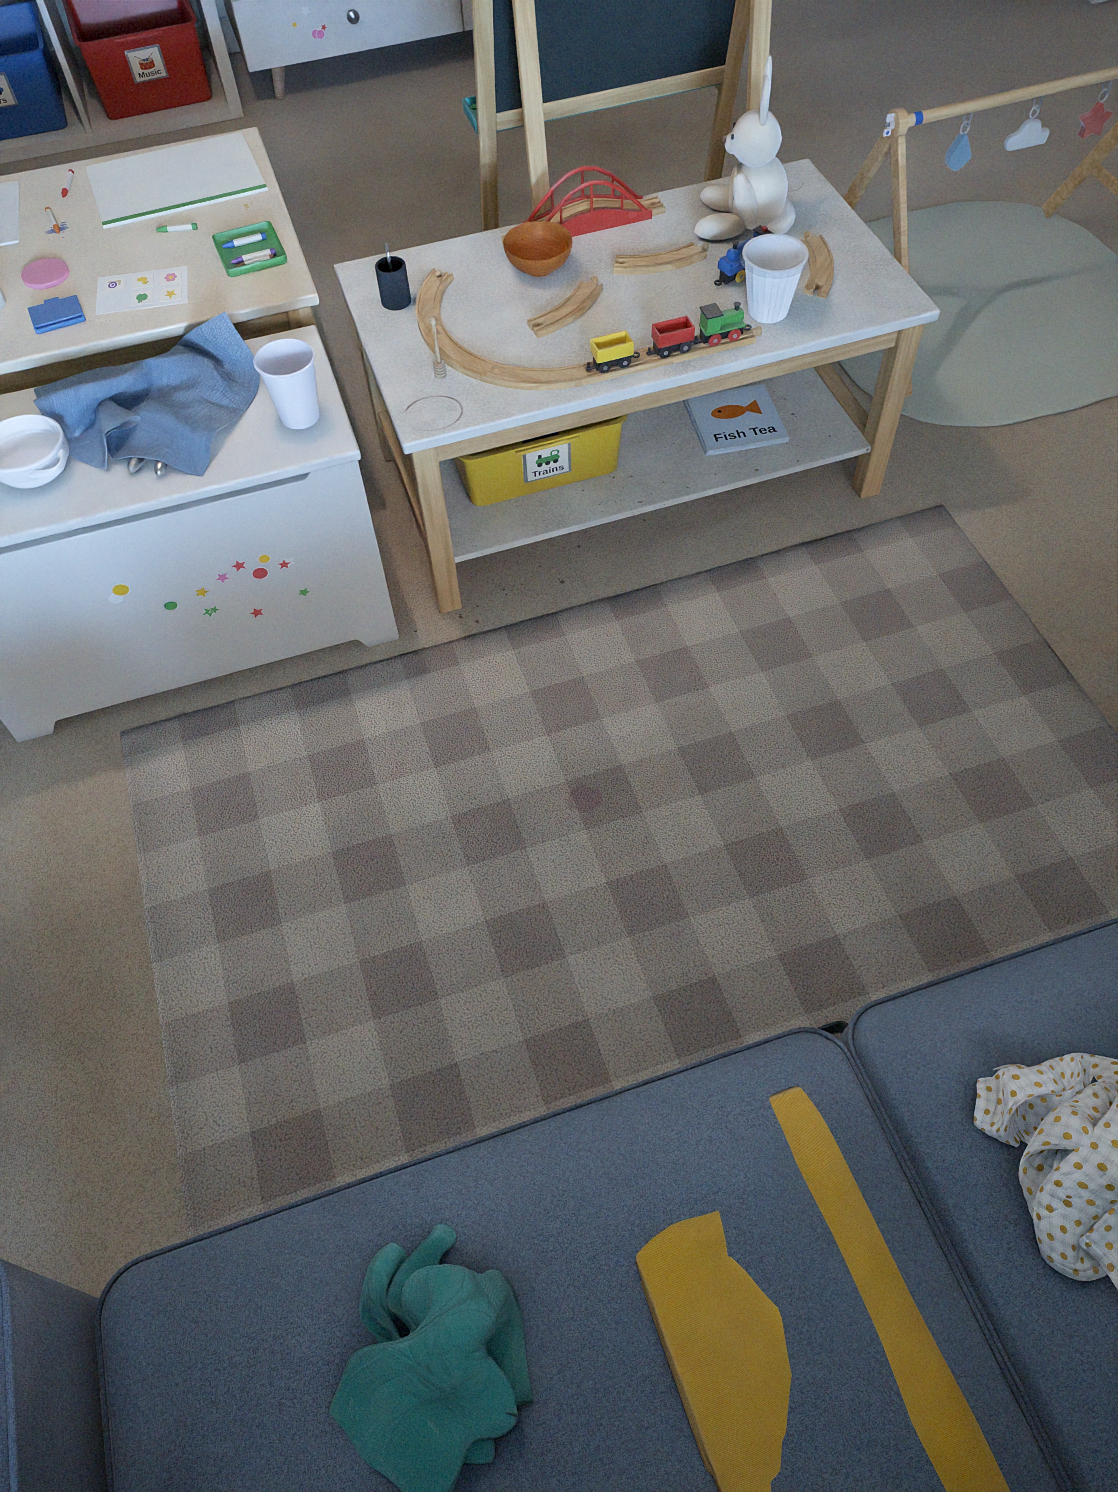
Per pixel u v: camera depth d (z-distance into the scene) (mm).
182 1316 1060
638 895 1785
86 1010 1714
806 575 2151
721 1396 1009
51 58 3184
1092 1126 1073
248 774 1941
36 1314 988
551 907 1779
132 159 2151
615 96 2279
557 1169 1125
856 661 2031
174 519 1729
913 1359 1015
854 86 3160
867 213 2817
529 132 2075
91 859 1861
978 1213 1093
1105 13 3331
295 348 1721
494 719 1988
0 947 1778
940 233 2733
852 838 1829
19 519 1669
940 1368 1013
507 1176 1124
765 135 1908
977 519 2220
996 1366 1030
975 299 2584
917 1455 978
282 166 3035
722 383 1924
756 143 1914
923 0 3421
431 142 3077
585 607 2125
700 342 1869
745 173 1975
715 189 2076
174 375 1809
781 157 2973
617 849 1833
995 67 3186
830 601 2112
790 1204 1094
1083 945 1247
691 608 2115
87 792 1935
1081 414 2378
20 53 2932
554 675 2038
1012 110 3057
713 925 1752
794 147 2998
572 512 2088
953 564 2153
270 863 1841
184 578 1825
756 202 1974
